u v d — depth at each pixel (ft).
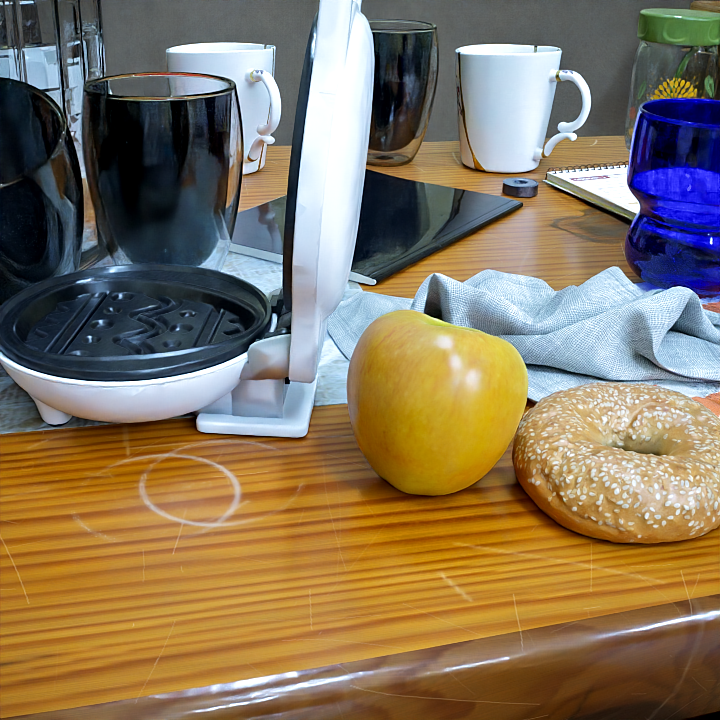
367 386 1.189
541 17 6.815
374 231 2.195
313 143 1.111
